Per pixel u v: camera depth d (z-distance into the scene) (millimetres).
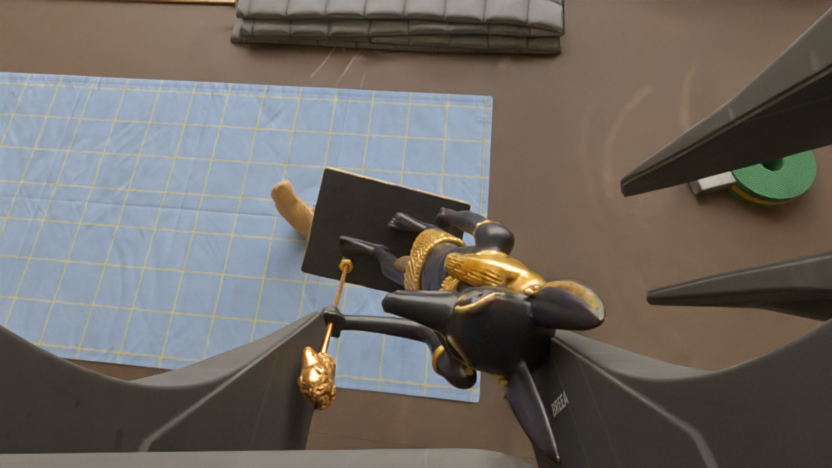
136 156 642
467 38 655
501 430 506
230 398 77
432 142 621
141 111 665
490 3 650
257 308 563
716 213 569
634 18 668
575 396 90
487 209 587
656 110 619
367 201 259
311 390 106
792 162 558
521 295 103
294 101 654
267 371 94
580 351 89
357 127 635
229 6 718
